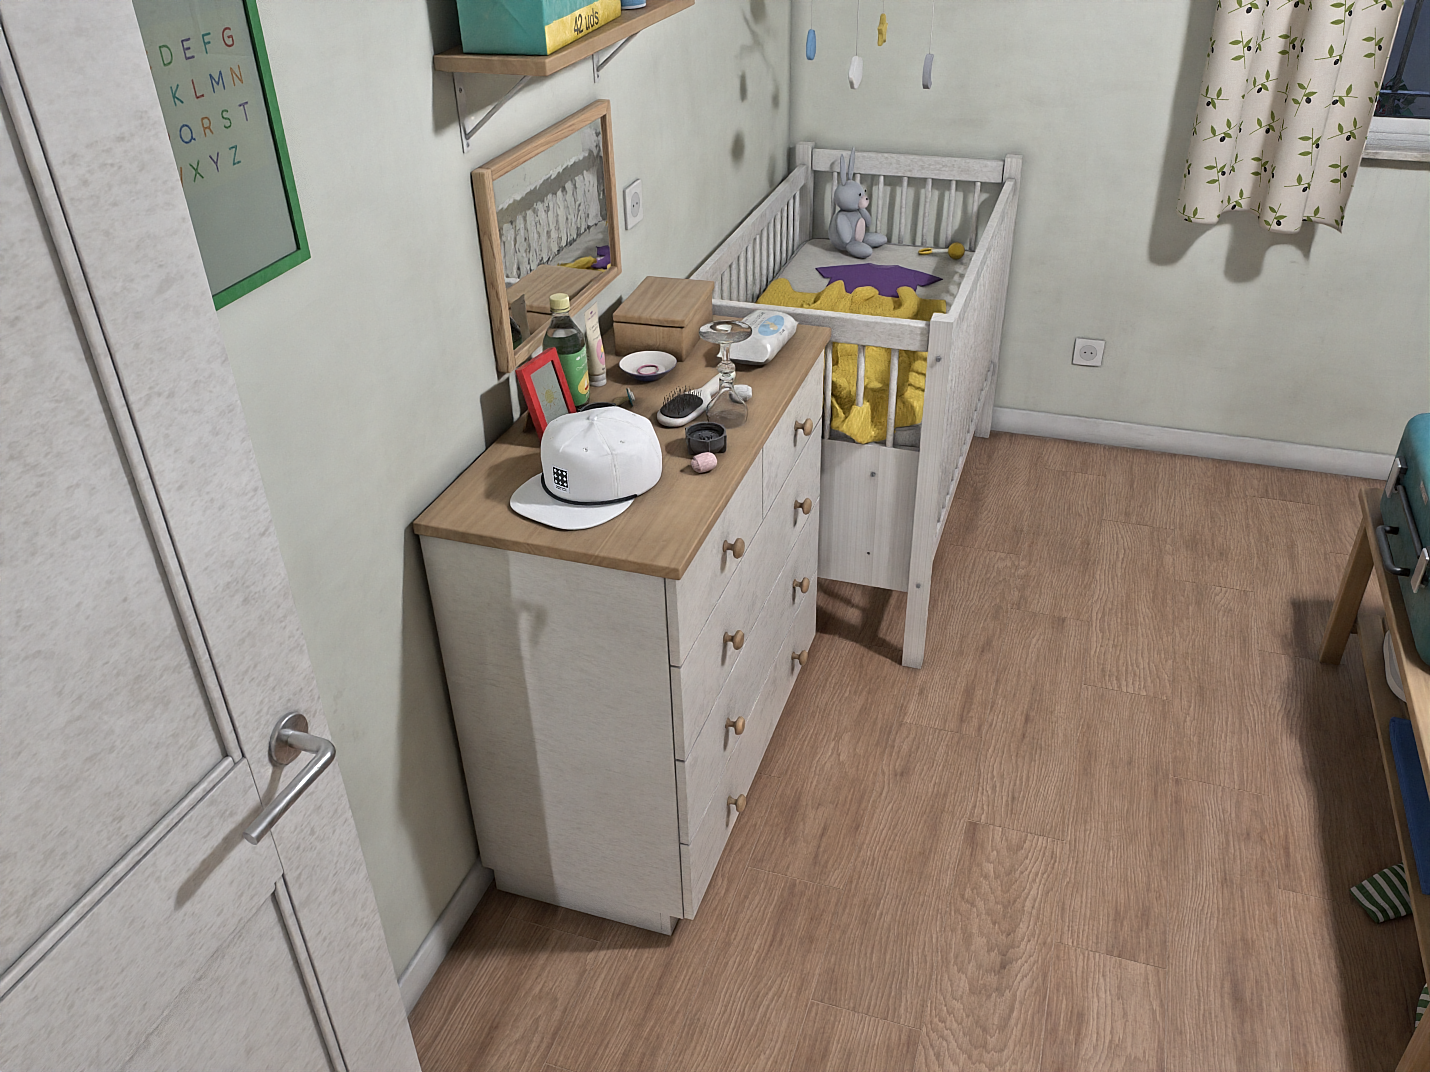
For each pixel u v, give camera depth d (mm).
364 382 1633
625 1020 2015
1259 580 3052
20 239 807
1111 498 3412
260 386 1428
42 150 803
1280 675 2732
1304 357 3360
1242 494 3412
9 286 806
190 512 988
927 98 3321
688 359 2260
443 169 1739
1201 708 2644
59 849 933
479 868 2214
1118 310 3461
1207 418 3545
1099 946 2117
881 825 2374
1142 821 2365
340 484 1617
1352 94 2884
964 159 3321
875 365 2732
